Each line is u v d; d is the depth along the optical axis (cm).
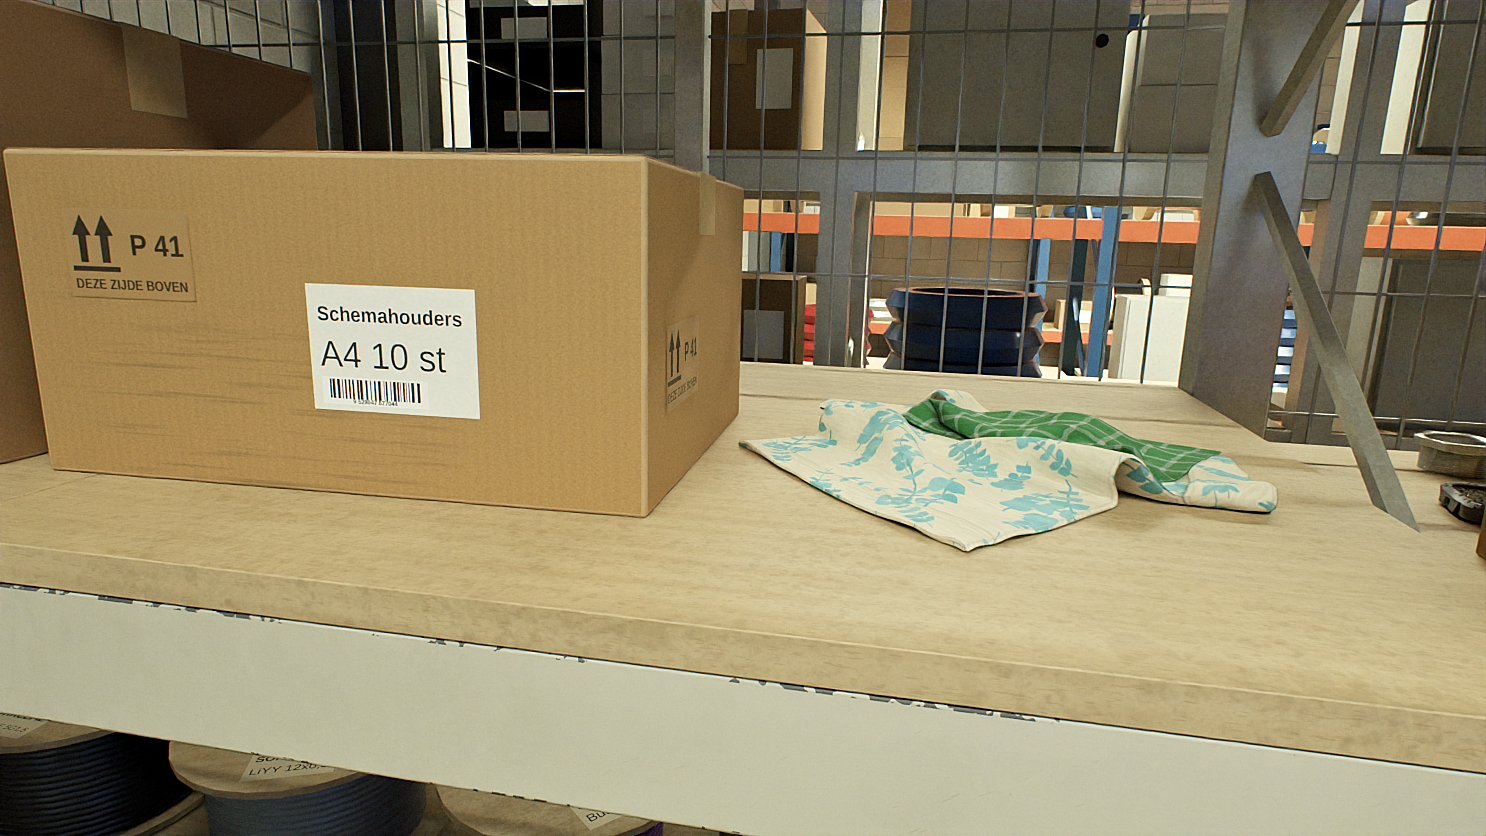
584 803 39.4
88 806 109.7
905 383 97.4
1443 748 31.1
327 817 102.9
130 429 53.9
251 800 100.5
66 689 44.5
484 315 48.3
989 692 34.2
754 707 36.6
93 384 53.7
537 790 39.8
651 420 49.0
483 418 49.6
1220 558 45.5
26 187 51.6
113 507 48.9
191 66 68.8
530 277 47.4
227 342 51.4
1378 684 32.7
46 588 43.5
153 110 65.7
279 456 52.5
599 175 45.6
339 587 39.6
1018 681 33.9
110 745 110.1
